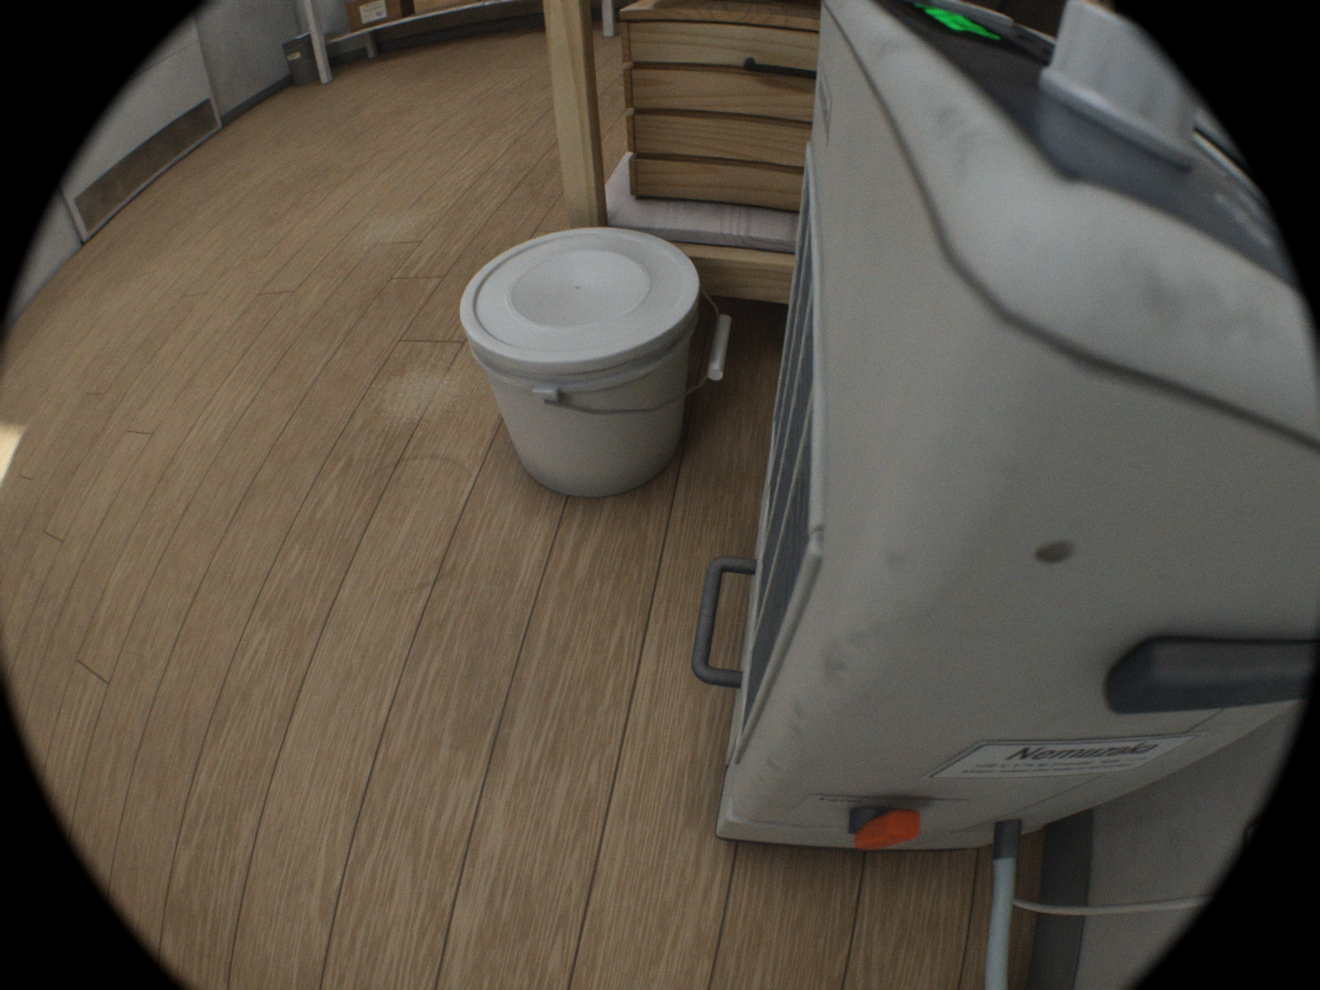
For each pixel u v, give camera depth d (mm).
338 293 898
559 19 420
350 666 526
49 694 468
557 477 611
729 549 593
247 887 384
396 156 1280
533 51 1963
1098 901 288
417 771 470
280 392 760
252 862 401
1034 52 111
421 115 1498
